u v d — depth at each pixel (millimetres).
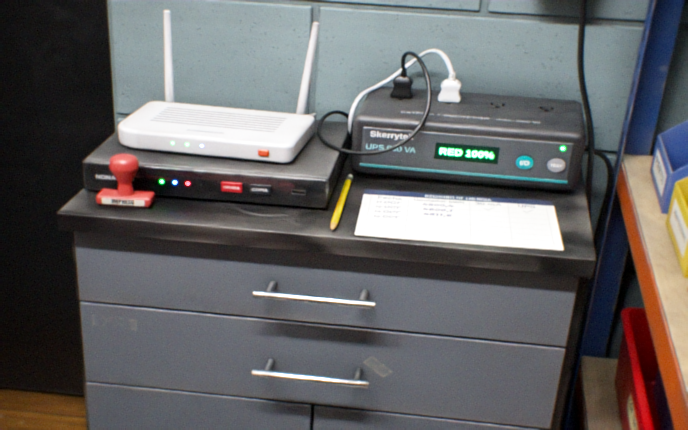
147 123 1202
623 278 1459
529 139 1195
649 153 1324
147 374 1229
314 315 1158
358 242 1088
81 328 1232
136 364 1224
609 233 1386
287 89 1386
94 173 1160
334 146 1222
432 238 1093
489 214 1161
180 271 1152
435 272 1110
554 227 1134
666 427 1298
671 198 1102
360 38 1338
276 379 1208
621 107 1338
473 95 1311
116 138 1230
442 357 1163
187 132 1178
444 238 1094
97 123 1756
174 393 1238
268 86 1387
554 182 1214
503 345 1144
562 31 1300
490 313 1126
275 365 1198
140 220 1110
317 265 1125
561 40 1305
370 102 1265
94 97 1733
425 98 1290
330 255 1117
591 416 1339
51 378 2041
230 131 1188
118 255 1153
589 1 1278
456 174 1229
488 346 1147
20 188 1838
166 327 1192
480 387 1176
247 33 1355
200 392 1237
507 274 1100
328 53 1353
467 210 1169
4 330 1998
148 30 1371
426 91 1320
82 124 1760
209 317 1178
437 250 1080
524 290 1107
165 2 1349
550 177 1212
